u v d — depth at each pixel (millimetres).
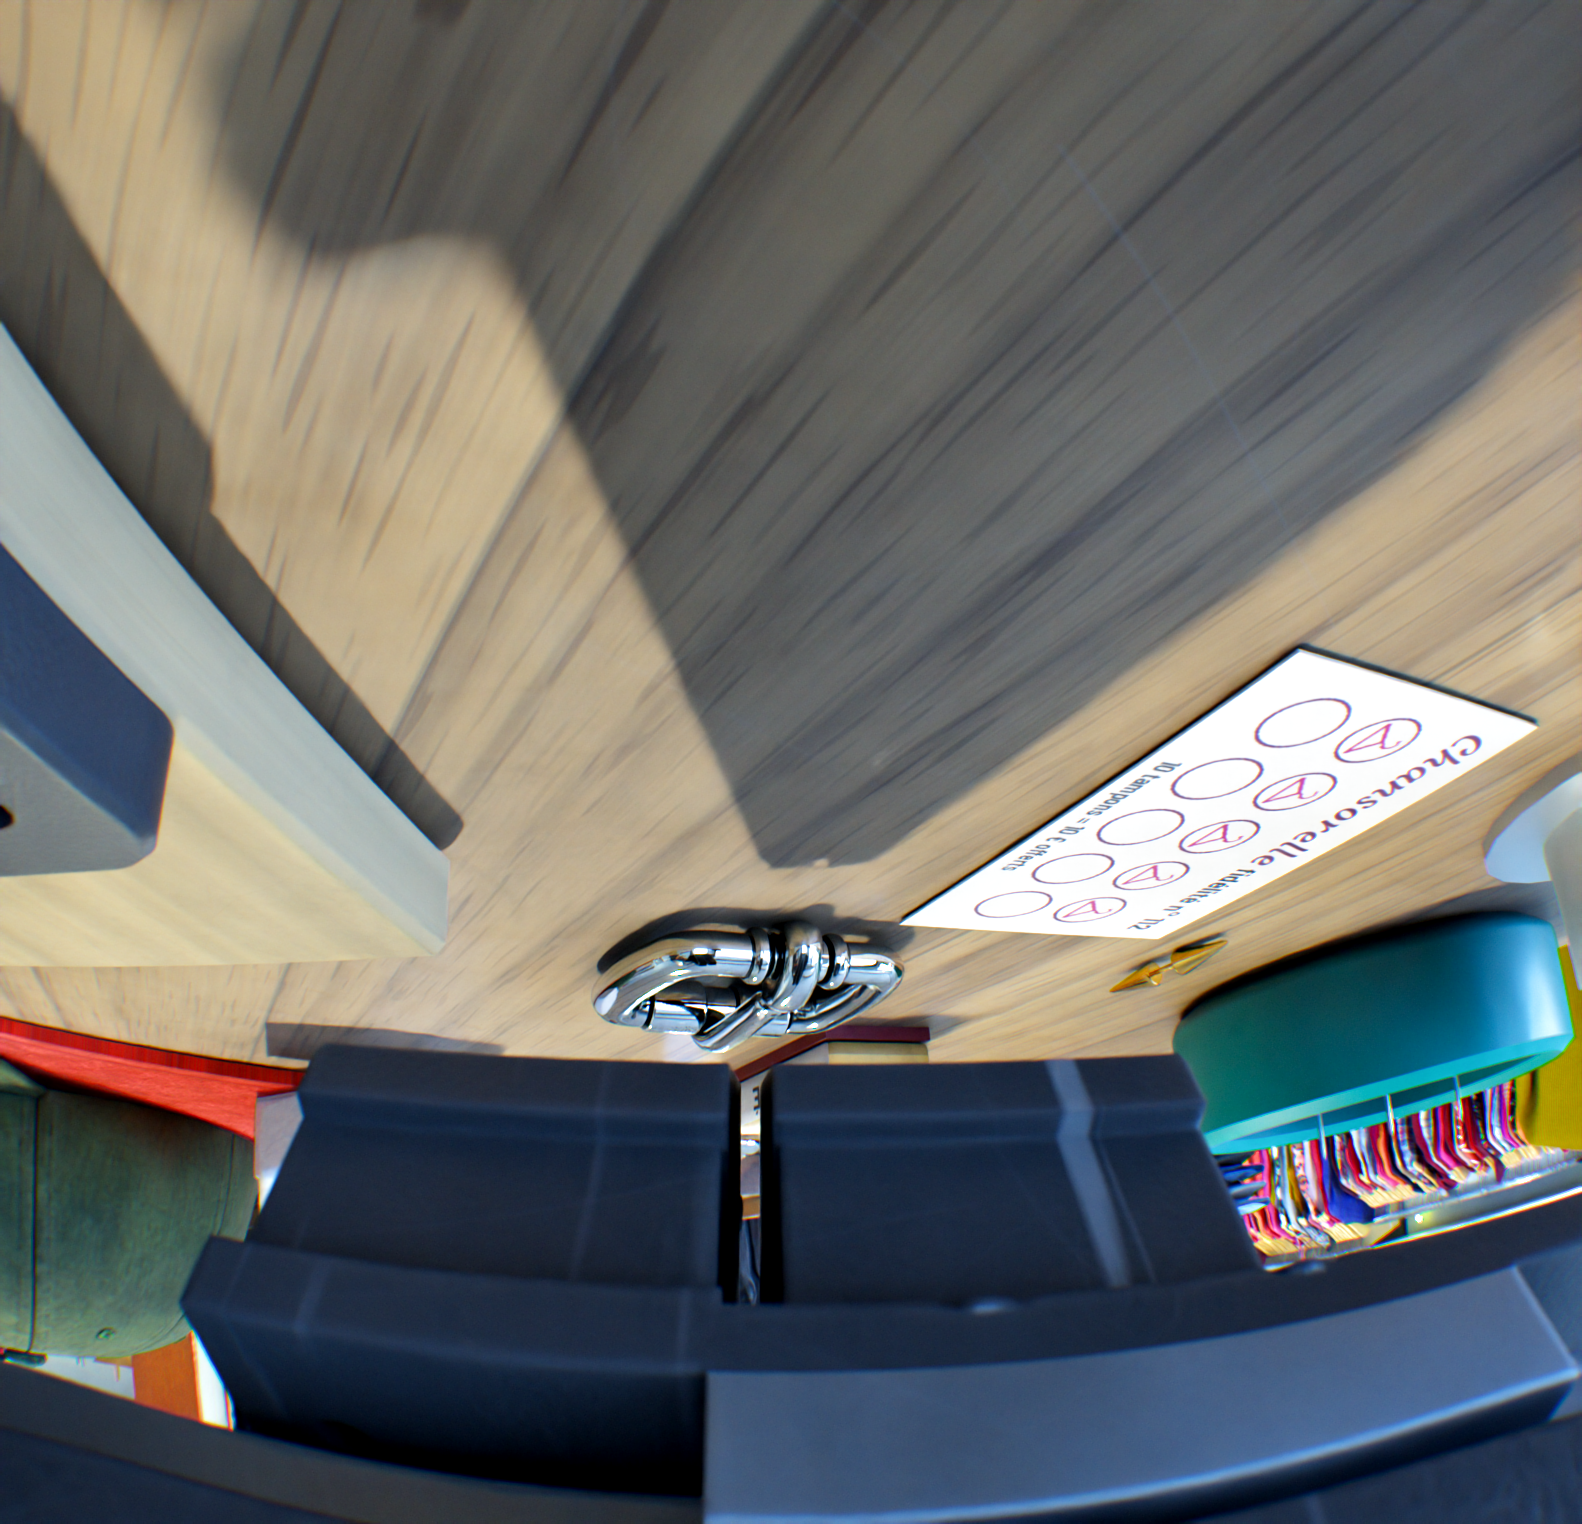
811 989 169
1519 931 208
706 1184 58
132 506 74
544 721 112
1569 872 155
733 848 146
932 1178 58
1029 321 69
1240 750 128
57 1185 261
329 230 58
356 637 96
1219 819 147
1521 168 54
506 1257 51
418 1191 55
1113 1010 251
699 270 64
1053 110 54
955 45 51
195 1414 484
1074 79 52
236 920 119
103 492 70
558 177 57
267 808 95
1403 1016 203
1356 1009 209
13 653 58
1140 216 61
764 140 56
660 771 124
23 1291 246
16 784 65
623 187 58
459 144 54
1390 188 57
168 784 88
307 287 61
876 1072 64
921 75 52
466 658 101
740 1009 182
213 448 73
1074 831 146
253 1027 224
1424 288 65
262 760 93
